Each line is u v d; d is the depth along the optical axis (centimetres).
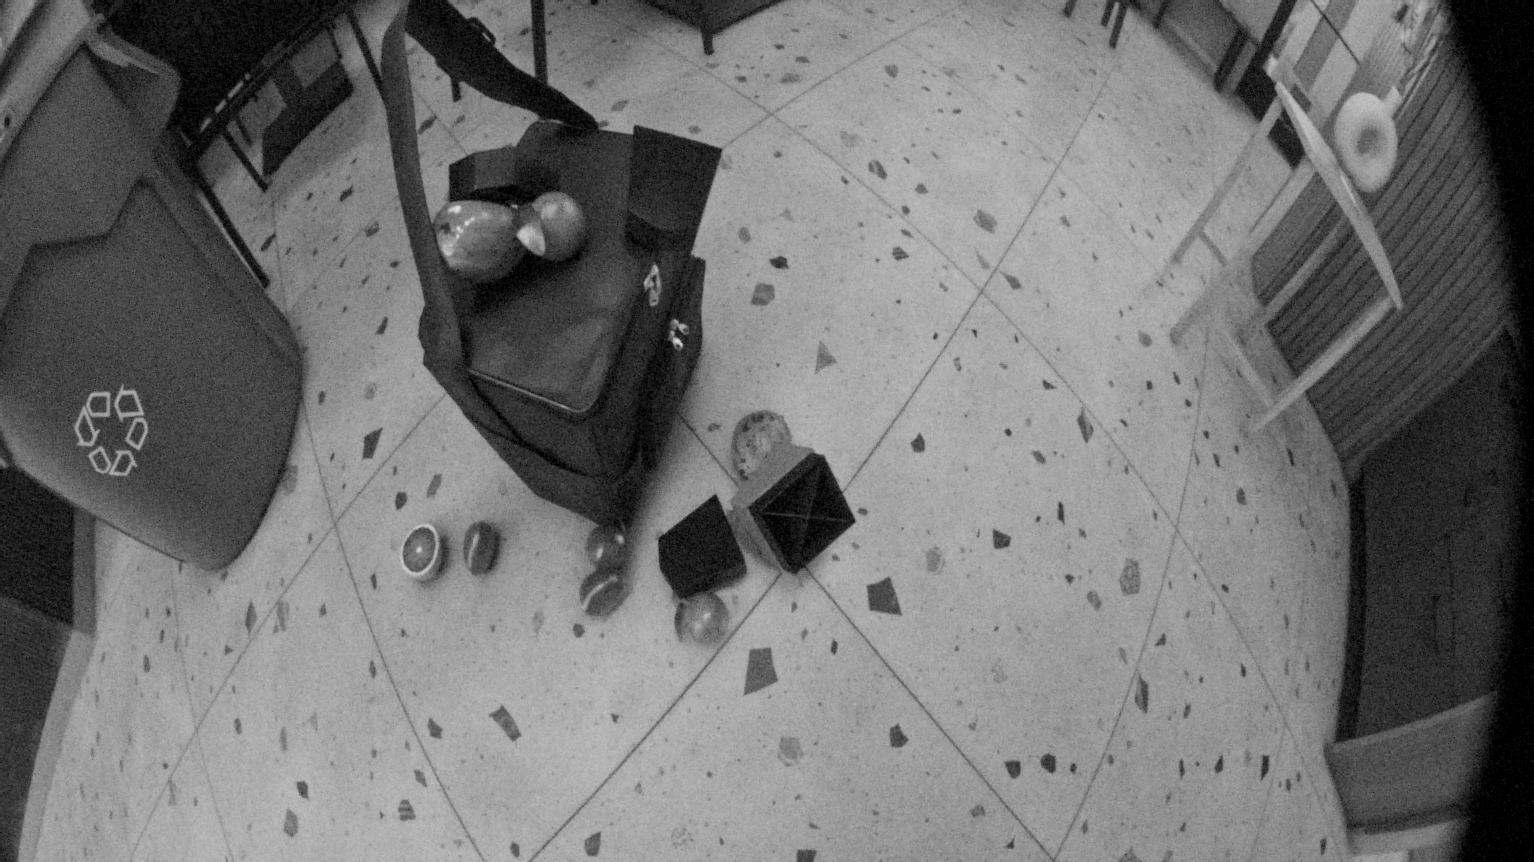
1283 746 47.2
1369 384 53.2
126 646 54.0
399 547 67.8
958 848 52.5
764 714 60.4
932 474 72.1
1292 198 41.7
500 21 130.1
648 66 112.1
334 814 51.5
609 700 61.0
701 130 101.0
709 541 64.7
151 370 38.0
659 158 44.6
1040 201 96.4
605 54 115.5
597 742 58.9
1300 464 71.0
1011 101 112.5
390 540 68.2
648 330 51.2
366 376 79.5
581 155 49.4
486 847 52.8
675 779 57.4
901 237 89.5
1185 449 73.1
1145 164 109.5
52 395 19.6
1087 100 119.5
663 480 72.0
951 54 119.9
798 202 92.4
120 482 35.2
